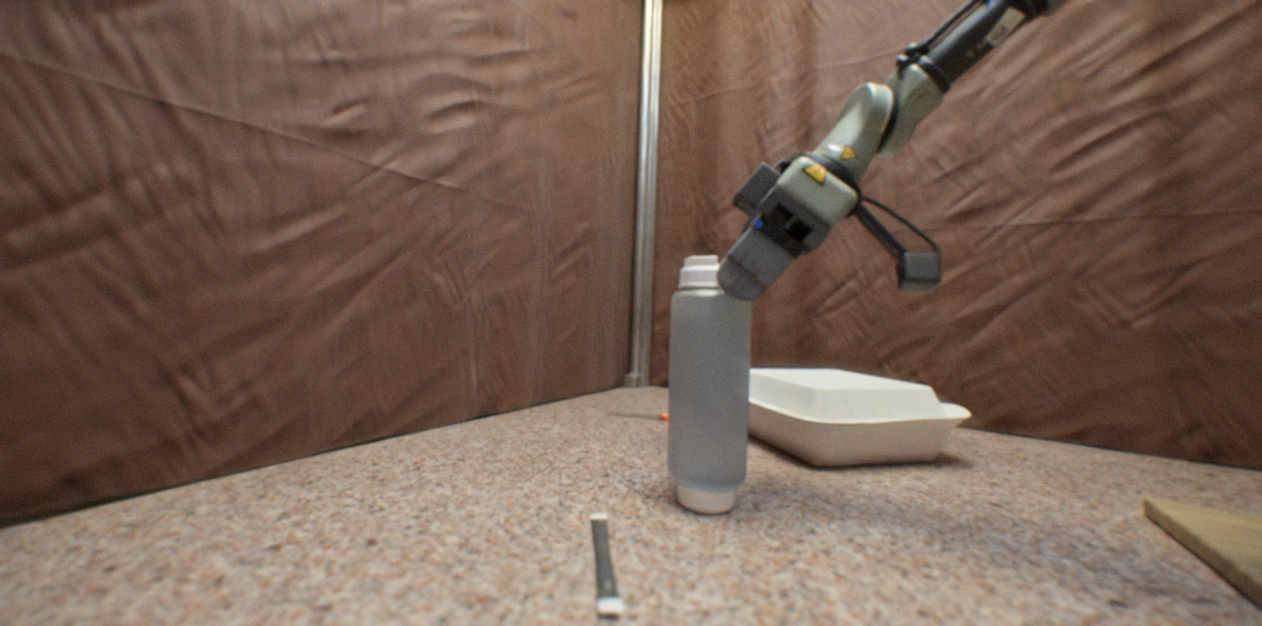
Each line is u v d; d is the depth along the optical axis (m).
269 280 0.419
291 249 0.433
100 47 0.345
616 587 0.244
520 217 0.699
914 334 0.727
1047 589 0.273
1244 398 0.560
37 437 0.321
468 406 0.617
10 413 0.312
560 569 0.268
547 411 0.688
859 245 0.788
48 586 0.243
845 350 0.782
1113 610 0.257
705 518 0.344
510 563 0.273
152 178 0.364
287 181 0.432
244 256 0.405
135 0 0.360
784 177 0.335
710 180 0.942
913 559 0.297
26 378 0.317
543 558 0.280
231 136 0.399
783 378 0.569
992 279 0.690
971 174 0.712
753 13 0.921
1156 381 0.586
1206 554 0.312
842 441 0.465
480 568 0.266
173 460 0.370
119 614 0.223
